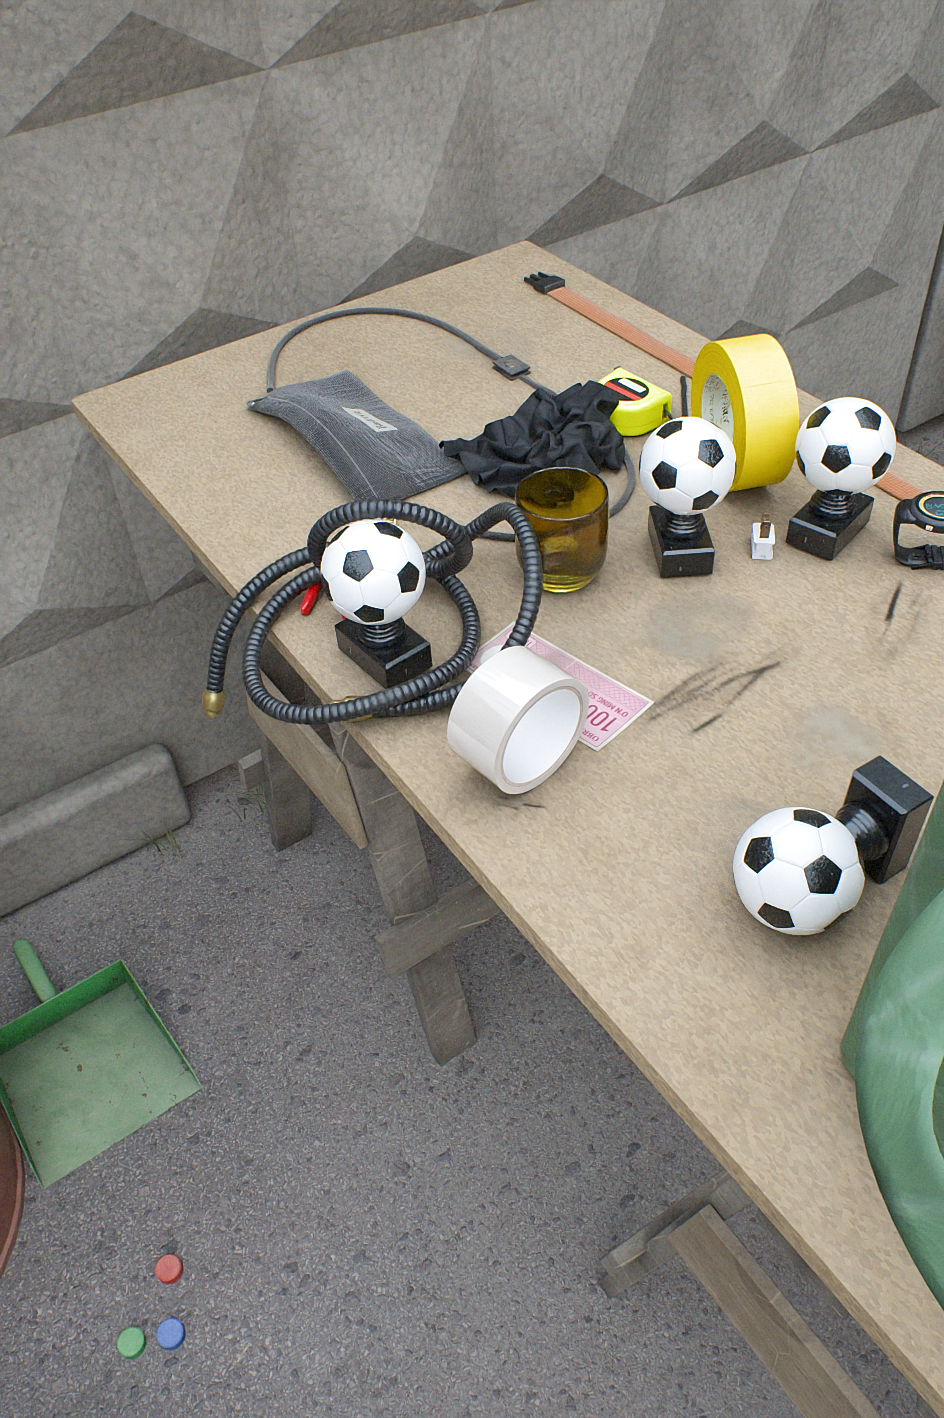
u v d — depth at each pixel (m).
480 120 1.442
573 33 1.443
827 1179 0.635
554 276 1.403
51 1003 1.564
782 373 0.994
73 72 1.145
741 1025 0.702
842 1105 0.664
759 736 0.868
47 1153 1.462
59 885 1.737
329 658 0.955
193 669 1.697
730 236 1.790
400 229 1.437
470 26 1.368
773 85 1.645
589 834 0.811
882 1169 0.412
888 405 2.327
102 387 1.364
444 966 1.448
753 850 0.714
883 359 2.227
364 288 1.476
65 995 1.572
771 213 1.814
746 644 0.940
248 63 1.247
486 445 1.125
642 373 1.249
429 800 0.841
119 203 1.245
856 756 0.849
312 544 0.913
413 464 1.123
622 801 0.831
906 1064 0.406
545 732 0.857
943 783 0.506
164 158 1.250
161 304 1.324
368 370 1.285
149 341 1.348
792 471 1.106
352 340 1.336
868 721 0.873
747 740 0.866
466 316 1.362
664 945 0.745
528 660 0.805
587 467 1.091
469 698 0.796
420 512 0.872
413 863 1.353
